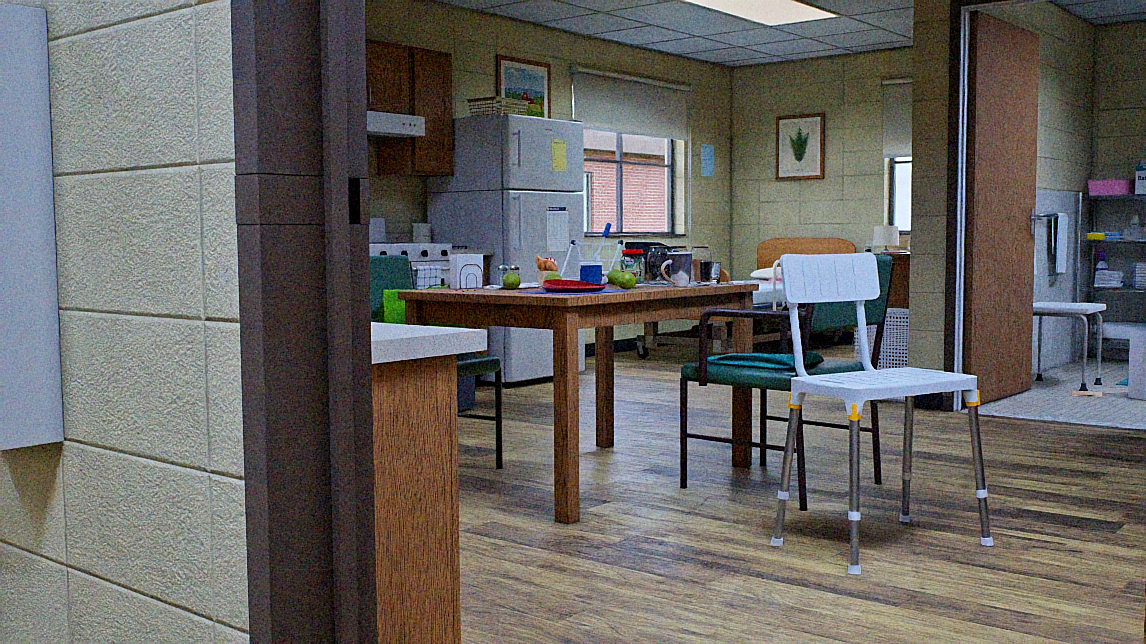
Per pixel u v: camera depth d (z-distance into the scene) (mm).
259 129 1343
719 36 8556
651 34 8454
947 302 5816
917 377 3274
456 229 7030
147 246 1535
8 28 1628
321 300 1427
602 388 4898
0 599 1905
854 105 9381
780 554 3249
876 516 3678
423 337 1944
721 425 5467
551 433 5276
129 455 1601
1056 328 7694
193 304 1472
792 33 8436
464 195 6967
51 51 1670
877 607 2779
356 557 1470
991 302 6064
